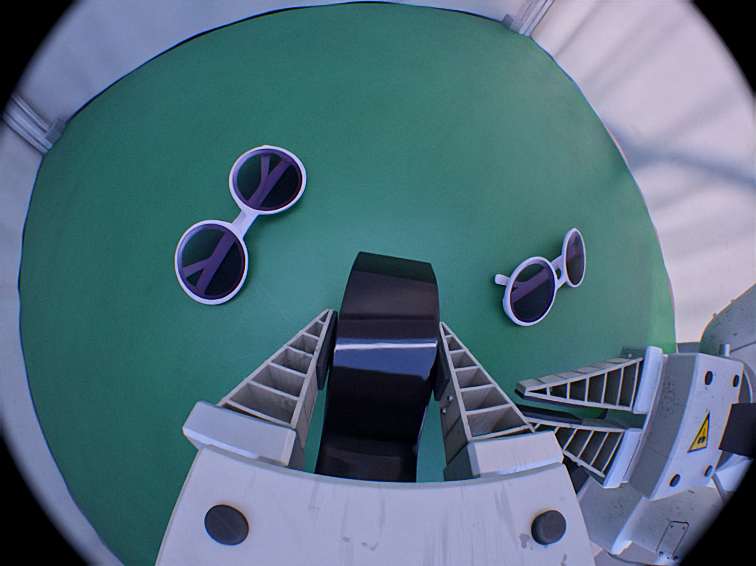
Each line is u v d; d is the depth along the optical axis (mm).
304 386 66
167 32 174
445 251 206
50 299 117
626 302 244
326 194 199
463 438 57
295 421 55
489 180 230
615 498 96
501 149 243
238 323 170
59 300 123
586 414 203
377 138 217
